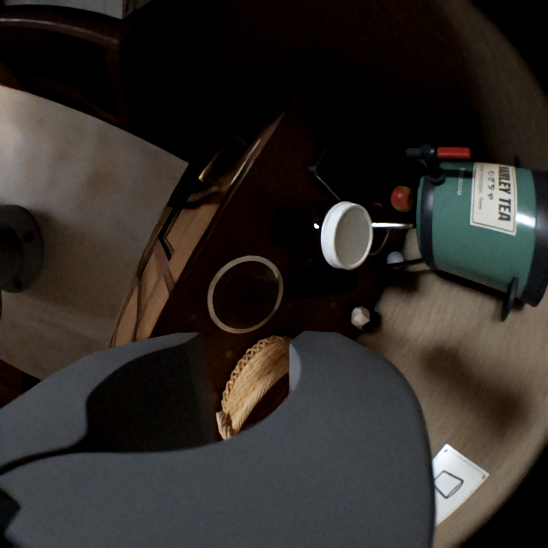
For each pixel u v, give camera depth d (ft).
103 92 1.594
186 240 1.421
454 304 1.036
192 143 3.285
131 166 0.712
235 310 1.040
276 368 0.878
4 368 2.633
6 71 0.717
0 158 0.462
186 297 0.989
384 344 1.401
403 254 1.559
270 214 1.045
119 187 0.716
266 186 1.002
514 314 0.578
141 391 0.175
